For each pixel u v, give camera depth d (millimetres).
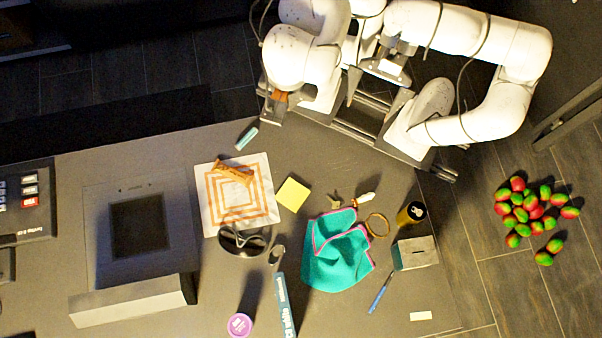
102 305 971
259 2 2370
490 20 723
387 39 797
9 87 2333
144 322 1093
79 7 2015
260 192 1200
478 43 731
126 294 979
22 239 1124
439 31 709
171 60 2388
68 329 1086
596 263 2045
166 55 2398
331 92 1177
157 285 985
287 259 1144
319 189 1205
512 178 2135
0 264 1109
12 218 1142
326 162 1230
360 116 1276
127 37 2294
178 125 2261
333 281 1109
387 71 761
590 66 1664
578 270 2035
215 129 1261
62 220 1175
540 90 1988
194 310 1103
